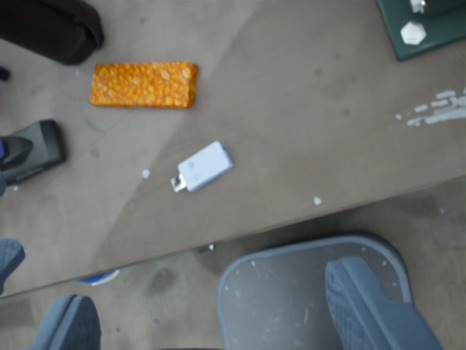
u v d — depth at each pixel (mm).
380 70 332
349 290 107
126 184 431
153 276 1469
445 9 291
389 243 1077
